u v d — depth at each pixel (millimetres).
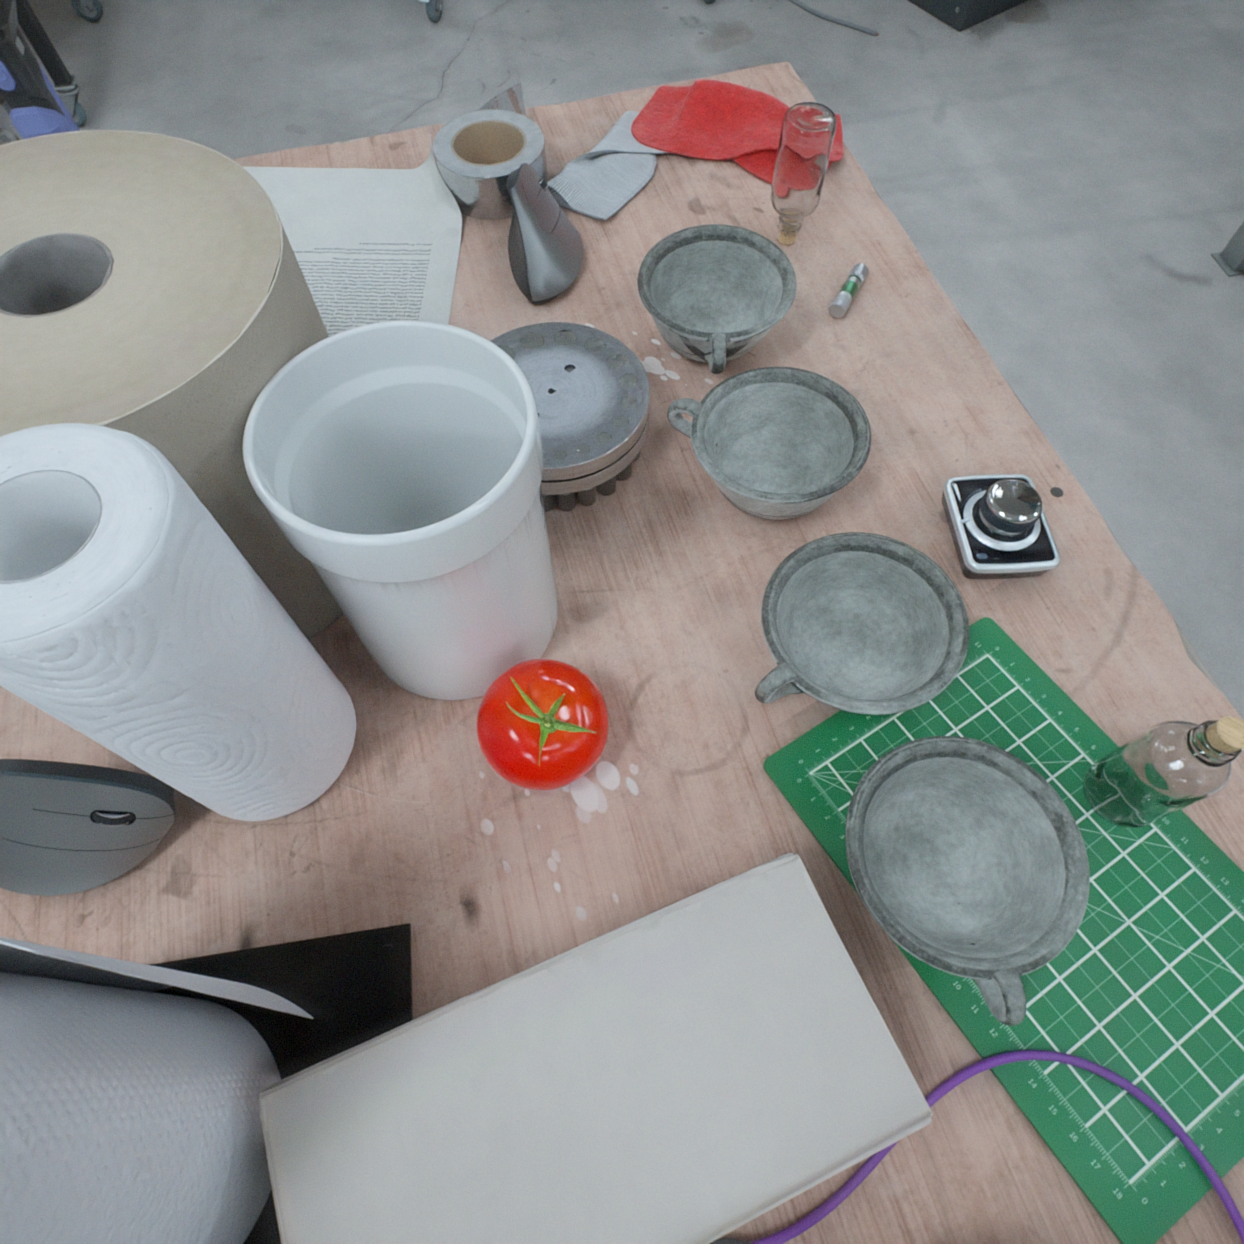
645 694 497
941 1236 372
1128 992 415
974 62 2261
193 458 370
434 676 464
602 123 772
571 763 431
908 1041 408
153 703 322
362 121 2165
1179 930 428
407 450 469
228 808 435
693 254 620
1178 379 1709
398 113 2181
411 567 356
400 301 660
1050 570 536
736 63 2275
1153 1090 395
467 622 417
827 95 2199
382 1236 314
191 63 2295
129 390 342
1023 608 523
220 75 2267
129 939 434
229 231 389
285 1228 315
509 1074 339
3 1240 217
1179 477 1590
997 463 578
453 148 693
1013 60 2263
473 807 466
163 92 2231
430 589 381
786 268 591
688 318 636
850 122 2142
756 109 742
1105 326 1783
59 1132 241
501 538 373
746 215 708
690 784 471
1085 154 2065
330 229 702
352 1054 346
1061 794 462
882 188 2014
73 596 272
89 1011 288
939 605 468
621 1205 319
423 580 374
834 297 659
